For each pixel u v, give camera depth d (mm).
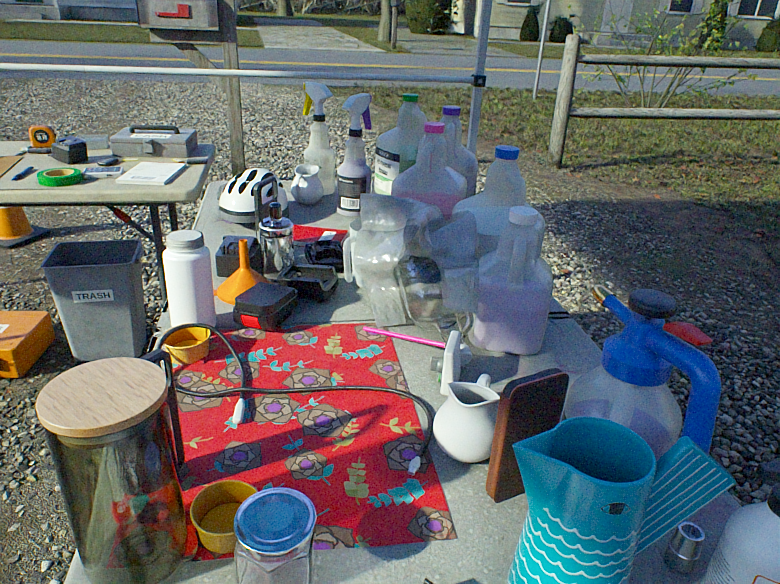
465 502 686
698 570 617
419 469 729
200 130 5813
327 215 1551
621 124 7121
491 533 648
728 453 1914
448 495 695
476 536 643
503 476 668
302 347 967
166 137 1990
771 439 1978
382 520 655
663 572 613
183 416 798
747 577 513
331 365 924
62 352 2236
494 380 911
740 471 1848
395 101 8074
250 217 1396
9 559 1429
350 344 982
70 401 491
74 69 2096
